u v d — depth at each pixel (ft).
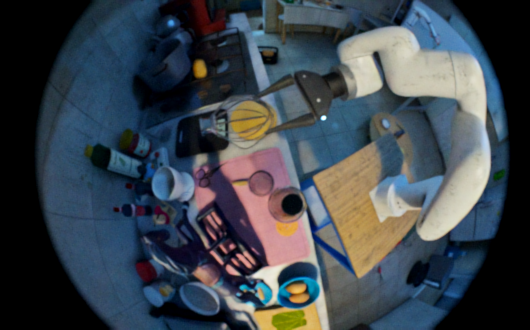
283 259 1.071
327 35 7.040
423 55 0.292
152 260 0.879
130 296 0.402
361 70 0.655
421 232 0.509
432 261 2.536
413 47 0.315
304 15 4.535
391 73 0.499
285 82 0.872
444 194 0.306
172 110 1.510
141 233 1.064
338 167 1.458
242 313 0.855
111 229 0.670
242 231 1.147
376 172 1.442
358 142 4.655
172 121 1.490
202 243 0.646
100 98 0.700
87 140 0.563
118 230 0.761
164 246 0.418
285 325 0.751
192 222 1.162
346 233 1.243
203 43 1.993
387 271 3.104
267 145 1.405
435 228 0.371
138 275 0.708
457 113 0.266
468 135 0.172
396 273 2.995
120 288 0.359
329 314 2.687
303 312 0.816
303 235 1.141
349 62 0.681
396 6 3.463
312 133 4.715
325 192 1.379
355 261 1.133
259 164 1.333
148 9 0.998
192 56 1.687
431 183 0.657
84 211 0.395
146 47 1.395
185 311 0.704
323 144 4.601
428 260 2.839
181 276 0.959
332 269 3.359
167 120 1.489
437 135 4.529
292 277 0.948
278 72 5.586
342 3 4.686
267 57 5.372
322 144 4.601
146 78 1.131
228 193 1.247
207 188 1.255
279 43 6.390
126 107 1.188
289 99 5.127
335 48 6.500
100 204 0.632
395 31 0.337
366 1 4.077
